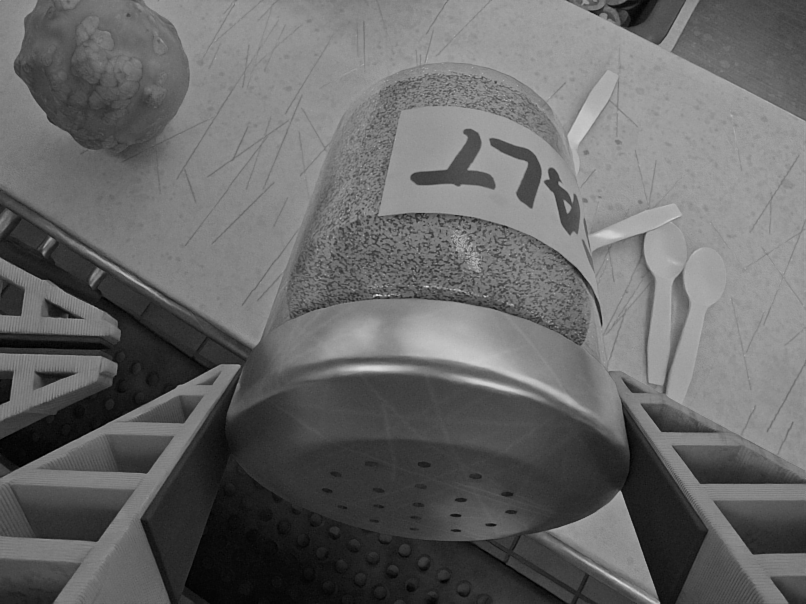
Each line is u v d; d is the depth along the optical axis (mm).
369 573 1025
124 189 243
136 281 249
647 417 89
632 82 264
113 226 238
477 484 81
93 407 1097
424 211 86
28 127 251
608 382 80
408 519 97
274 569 1023
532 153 104
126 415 87
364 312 73
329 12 272
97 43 184
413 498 87
